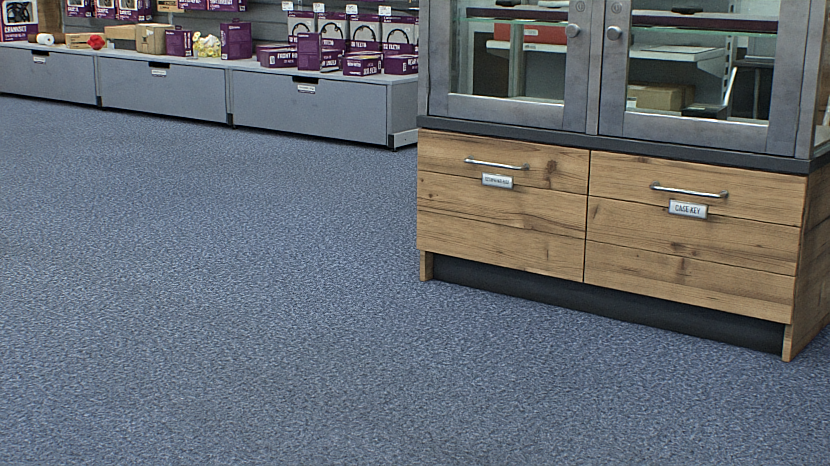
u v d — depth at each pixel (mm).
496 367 2310
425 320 2599
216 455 1896
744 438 1986
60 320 2572
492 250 2724
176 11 5969
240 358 2346
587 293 2656
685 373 2289
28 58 6141
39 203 3739
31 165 4385
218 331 2509
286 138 5078
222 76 5266
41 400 2118
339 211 3673
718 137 2324
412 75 4883
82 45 5976
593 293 2646
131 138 5031
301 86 4979
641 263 2488
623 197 2480
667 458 1904
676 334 2523
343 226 3474
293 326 2548
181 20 6119
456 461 1883
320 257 3121
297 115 5032
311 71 4998
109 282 2867
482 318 2618
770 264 2310
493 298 2770
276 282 2883
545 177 2589
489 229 2716
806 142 2214
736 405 2130
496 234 2706
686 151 2367
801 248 2285
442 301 2741
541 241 2633
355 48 5256
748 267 2340
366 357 2359
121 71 5695
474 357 2366
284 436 1973
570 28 2441
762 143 2271
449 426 2021
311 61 5009
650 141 2423
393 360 2343
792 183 2247
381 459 1888
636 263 2495
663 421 2054
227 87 5266
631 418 2065
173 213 3620
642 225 2466
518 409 2100
